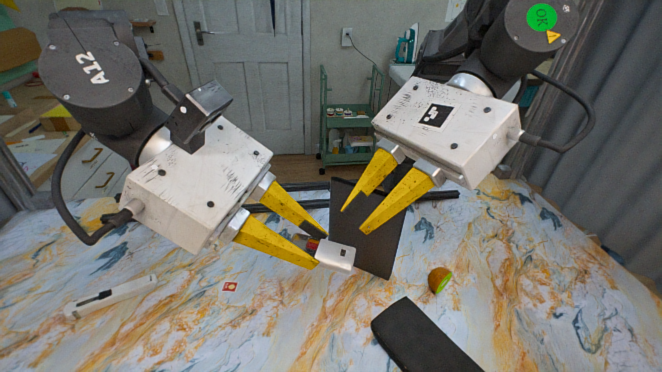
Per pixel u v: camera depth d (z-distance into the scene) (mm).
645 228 691
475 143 266
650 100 649
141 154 264
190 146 266
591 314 614
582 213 819
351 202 331
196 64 2238
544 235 797
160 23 2044
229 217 273
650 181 670
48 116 1142
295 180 2462
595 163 772
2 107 1238
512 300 633
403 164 844
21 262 663
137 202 235
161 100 2339
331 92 2501
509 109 265
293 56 2294
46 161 994
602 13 746
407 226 804
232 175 286
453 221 828
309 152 2790
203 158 278
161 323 564
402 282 659
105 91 206
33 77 1662
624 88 711
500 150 284
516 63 265
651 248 665
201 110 231
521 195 938
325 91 2133
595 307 627
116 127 233
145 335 545
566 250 756
